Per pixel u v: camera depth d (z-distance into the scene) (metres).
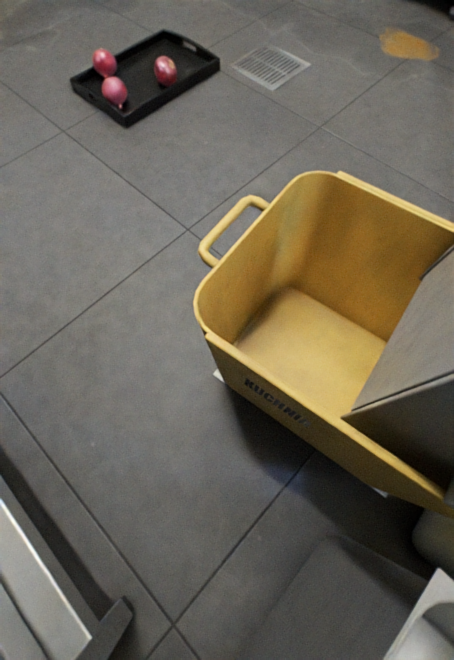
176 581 0.520
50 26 1.216
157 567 0.528
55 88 1.054
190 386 0.649
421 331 0.282
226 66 1.097
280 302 0.634
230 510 0.560
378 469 0.346
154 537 0.545
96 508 0.563
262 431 0.613
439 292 0.305
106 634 0.409
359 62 1.101
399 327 0.364
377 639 0.280
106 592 0.515
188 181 0.879
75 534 0.547
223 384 0.651
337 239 0.485
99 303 0.728
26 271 0.764
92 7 1.272
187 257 0.776
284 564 0.528
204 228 0.812
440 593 0.272
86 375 0.660
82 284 0.748
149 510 0.561
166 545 0.540
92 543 0.542
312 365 0.582
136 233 0.807
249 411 0.629
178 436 0.611
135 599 0.511
